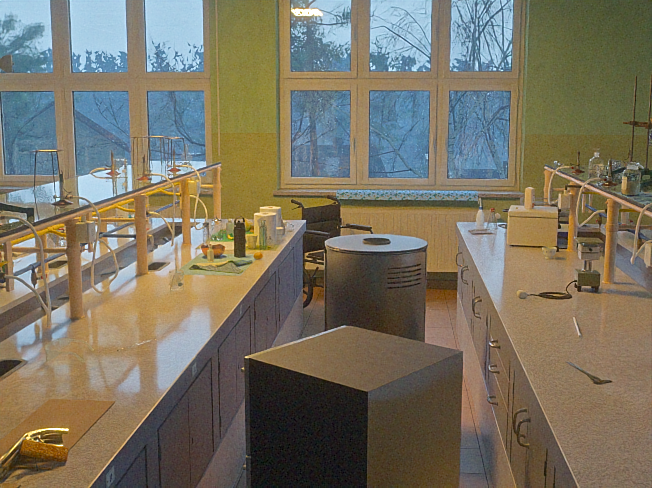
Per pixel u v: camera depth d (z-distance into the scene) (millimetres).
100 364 2941
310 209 7249
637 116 7654
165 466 2751
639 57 7564
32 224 3107
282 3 7978
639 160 7719
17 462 2121
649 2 7476
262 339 4704
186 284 4247
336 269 4239
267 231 5384
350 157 8150
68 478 2043
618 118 7672
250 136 8002
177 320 3542
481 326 4628
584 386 2717
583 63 7617
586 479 2041
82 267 4741
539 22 7590
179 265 4744
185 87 8175
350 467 2821
